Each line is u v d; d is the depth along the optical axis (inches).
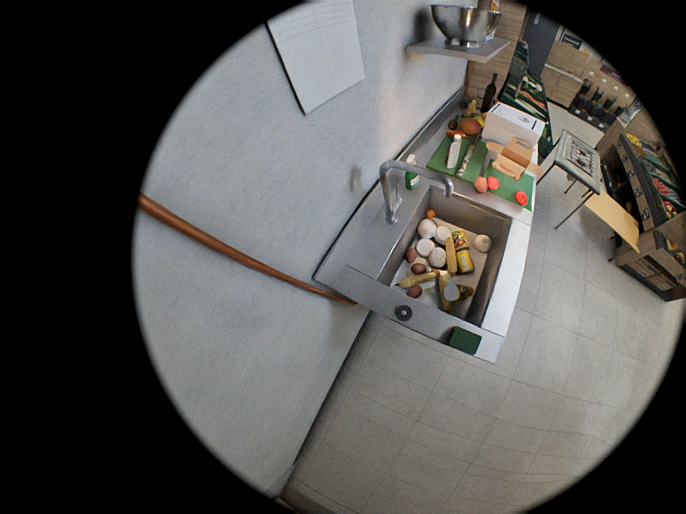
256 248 11.90
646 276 51.92
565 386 44.59
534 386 45.90
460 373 49.16
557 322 53.24
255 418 15.82
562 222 61.71
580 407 40.71
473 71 37.09
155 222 4.48
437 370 49.74
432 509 30.38
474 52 12.83
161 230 4.90
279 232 13.64
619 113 91.25
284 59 6.34
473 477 35.15
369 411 45.05
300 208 14.87
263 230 11.98
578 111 110.96
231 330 11.26
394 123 22.25
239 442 12.76
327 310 27.74
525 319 54.37
